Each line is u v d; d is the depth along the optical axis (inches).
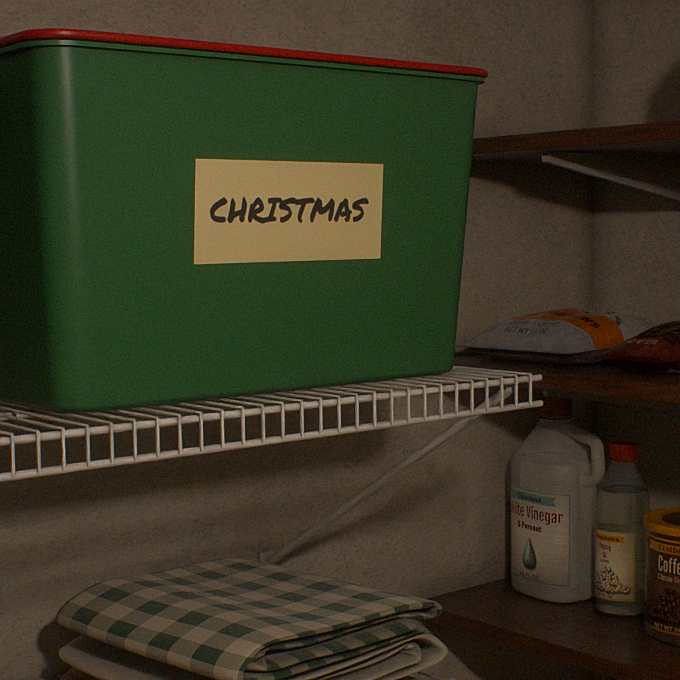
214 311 40.70
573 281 72.79
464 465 68.01
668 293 69.97
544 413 65.84
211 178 40.00
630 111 71.15
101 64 37.21
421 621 66.60
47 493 52.83
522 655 71.66
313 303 43.18
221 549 58.45
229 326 41.13
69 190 37.13
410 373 46.40
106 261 38.06
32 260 38.14
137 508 55.57
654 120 69.97
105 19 53.44
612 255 72.72
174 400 40.21
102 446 54.35
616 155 62.10
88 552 54.16
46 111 36.74
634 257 71.56
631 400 63.74
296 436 40.80
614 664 56.19
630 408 72.38
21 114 37.54
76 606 49.36
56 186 37.08
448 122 46.11
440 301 46.88
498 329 63.91
